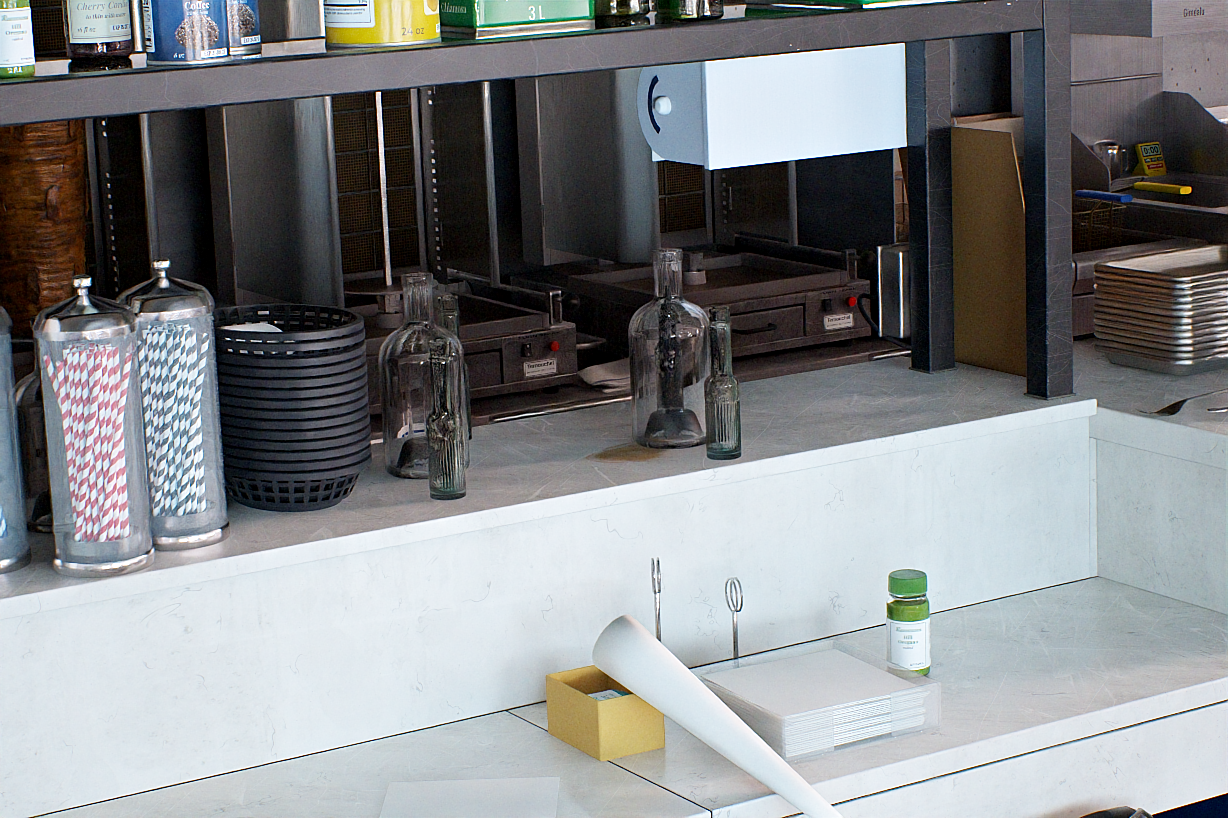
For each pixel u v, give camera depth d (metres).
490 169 5.473
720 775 2.657
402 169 5.816
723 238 6.221
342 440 2.805
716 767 2.680
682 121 3.287
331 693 2.772
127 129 5.276
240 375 2.817
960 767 2.715
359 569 2.768
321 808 2.612
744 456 3.012
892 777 2.671
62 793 2.634
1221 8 6.458
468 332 5.375
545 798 2.605
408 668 2.815
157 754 2.681
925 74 3.345
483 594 2.849
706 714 2.639
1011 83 6.803
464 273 6.165
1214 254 3.575
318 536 2.741
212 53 2.642
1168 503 3.170
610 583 2.930
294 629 2.739
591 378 5.583
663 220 6.179
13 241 5.069
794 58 3.289
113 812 2.625
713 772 2.666
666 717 2.838
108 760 2.654
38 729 2.612
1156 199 6.920
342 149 5.735
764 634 3.047
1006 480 3.199
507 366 5.433
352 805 2.617
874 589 3.120
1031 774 2.771
